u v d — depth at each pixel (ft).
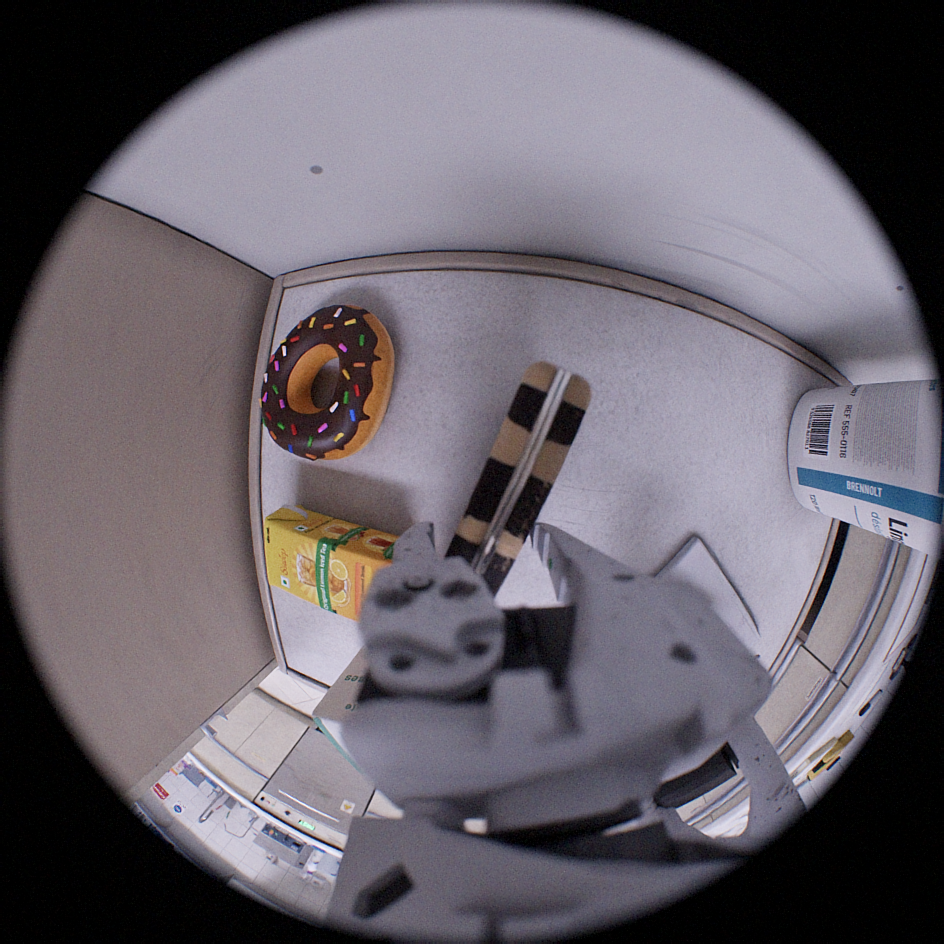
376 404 0.512
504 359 0.547
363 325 0.471
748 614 0.492
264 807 1.888
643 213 0.298
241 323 0.564
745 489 0.491
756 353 0.443
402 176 0.302
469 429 0.575
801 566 0.468
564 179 0.278
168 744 0.243
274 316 0.602
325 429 0.490
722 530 0.513
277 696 4.803
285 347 0.484
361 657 0.588
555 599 0.593
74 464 0.186
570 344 0.523
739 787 0.599
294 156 0.211
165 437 0.415
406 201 0.369
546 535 0.324
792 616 0.484
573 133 0.183
